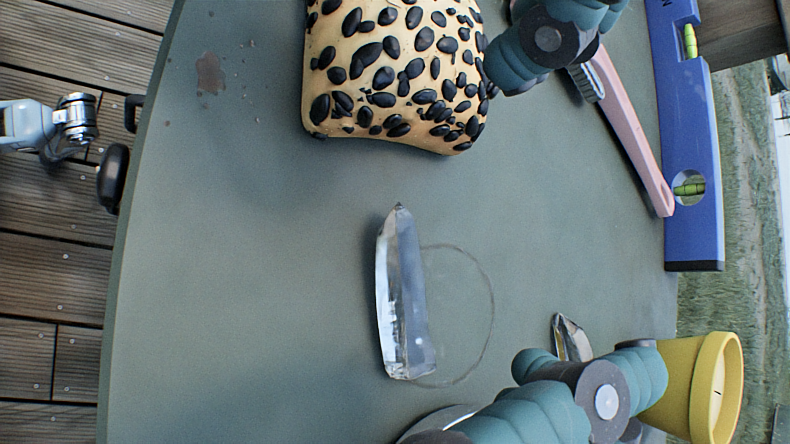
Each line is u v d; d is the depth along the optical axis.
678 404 0.261
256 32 0.167
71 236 0.676
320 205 0.178
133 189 0.137
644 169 0.323
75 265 0.675
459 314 0.216
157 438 0.131
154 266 0.139
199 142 0.151
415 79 0.159
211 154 0.154
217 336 0.149
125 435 0.125
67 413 0.635
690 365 0.265
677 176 0.367
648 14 0.404
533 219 0.255
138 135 0.141
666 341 0.305
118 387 0.126
